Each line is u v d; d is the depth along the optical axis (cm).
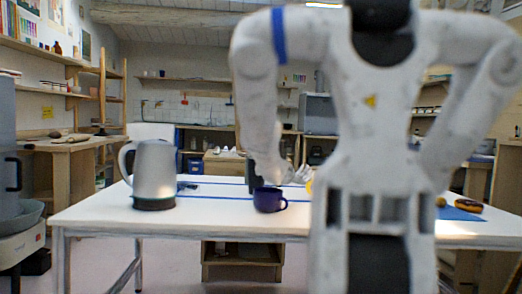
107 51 395.7
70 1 304.9
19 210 170.1
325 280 52.7
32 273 197.7
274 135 80.1
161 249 245.0
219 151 221.8
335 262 53.0
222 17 355.4
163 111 448.3
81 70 316.3
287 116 460.5
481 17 57.1
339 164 56.0
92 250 237.0
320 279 53.0
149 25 358.0
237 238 103.4
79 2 322.3
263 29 58.2
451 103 62.4
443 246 106.8
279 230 102.7
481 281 168.3
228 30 364.6
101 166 308.0
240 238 103.4
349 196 60.5
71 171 253.8
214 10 356.5
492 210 137.5
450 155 62.9
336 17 56.8
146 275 204.9
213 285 197.1
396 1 58.7
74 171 254.0
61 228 100.5
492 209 139.2
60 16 288.9
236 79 64.7
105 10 346.0
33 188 260.3
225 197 136.4
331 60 57.5
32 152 248.9
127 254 233.4
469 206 131.0
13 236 158.8
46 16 268.6
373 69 56.3
